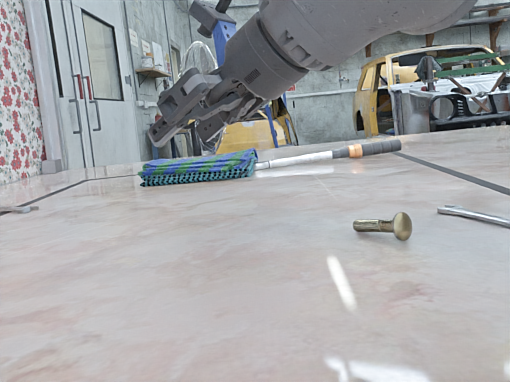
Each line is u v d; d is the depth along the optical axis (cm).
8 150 121.6
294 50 42.8
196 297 32.5
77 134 357.4
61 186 103.4
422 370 21.7
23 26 136.5
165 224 55.6
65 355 26.7
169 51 762.2
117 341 27.5
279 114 636.8
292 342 25.1
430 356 22.7
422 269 33.6
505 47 910.5
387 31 41.9
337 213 52.3
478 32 958.1
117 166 137.2
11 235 59.3
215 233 49.0
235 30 51.3
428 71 518.4
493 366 21.7
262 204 61.2
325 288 31.7
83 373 24.6
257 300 30.9
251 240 44.9
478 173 68.8
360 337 25.0
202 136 57.5
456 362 22.1
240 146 718.0
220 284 34.4
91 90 396.3
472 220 44.8
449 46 619.7
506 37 960.3
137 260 42.6
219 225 52.2
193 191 77.6
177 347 26.0
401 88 575.3
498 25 927.5
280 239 44.3
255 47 44.4
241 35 45.7
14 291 38.4
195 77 44.4
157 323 29.2
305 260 37.7
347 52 43.2
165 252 44.1
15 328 31.2
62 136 142.1
